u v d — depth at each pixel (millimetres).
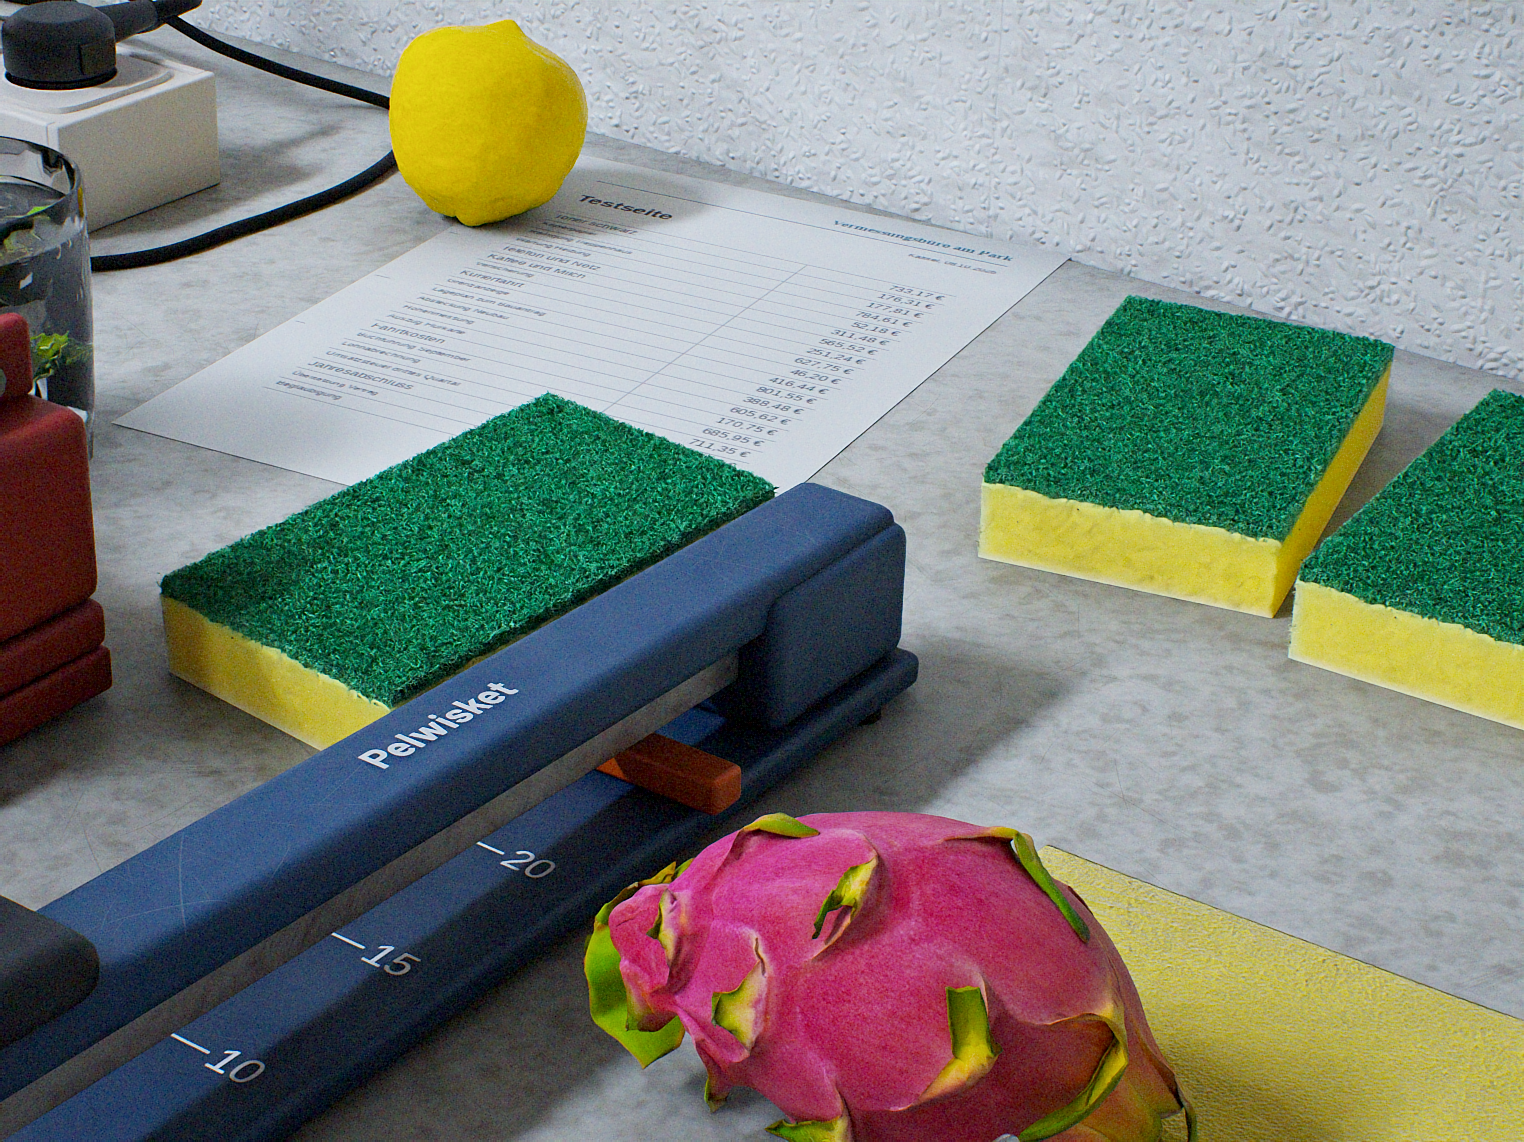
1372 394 965
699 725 787
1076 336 1059
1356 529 863
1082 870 753
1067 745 809
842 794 784
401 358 1023
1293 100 1055
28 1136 629
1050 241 1134
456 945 695
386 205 1152
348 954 691
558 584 812
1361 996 708
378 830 655
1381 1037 693
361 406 988
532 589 809
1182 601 885
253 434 966
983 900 617
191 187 1154
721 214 1153
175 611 816
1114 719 823
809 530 792
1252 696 836
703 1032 634
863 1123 620
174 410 981
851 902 609
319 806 655
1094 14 1088
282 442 962
